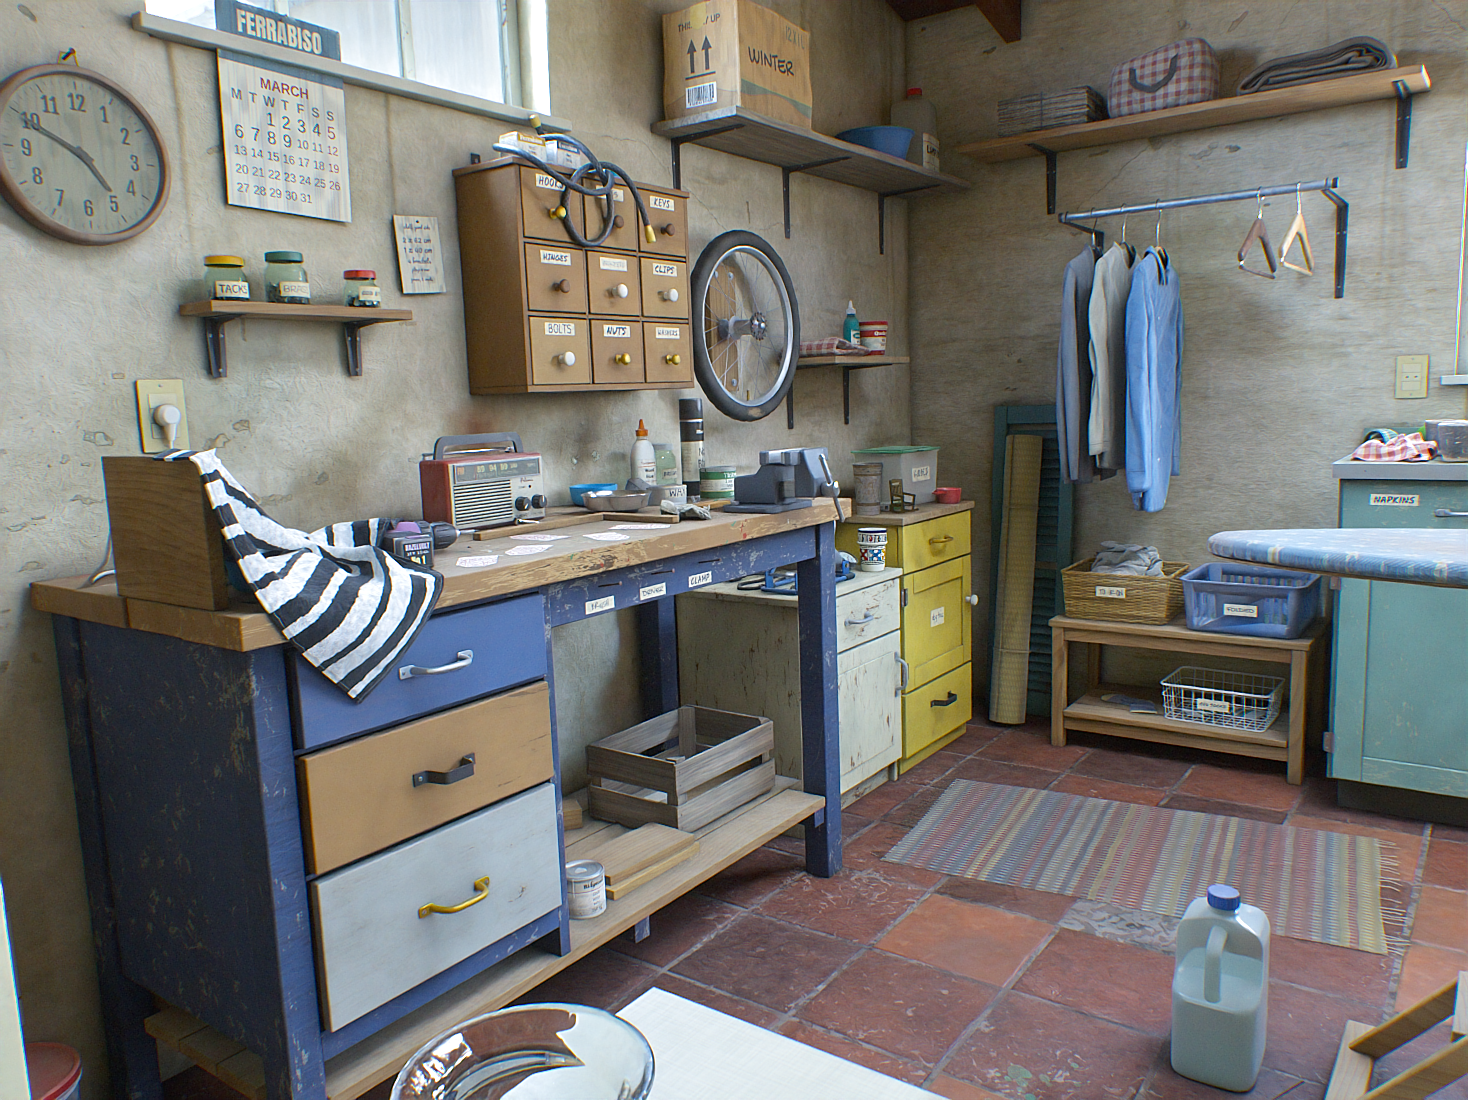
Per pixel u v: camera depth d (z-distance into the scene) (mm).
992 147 3402
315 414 2014
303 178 1954
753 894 2454
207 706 1425
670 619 2758
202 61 1810
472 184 2210
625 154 2654
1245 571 3307
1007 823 2788
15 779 1641
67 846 1705
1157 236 3086
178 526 1353
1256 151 3182
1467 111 2879
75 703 1641
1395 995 1968
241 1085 1514
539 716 1716
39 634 1657
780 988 2063
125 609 1460
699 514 2106
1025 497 3559
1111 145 3417
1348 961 2084
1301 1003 1951
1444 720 2609
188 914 1538
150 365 1768
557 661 2559
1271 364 3235
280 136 1914
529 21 2457
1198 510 3412
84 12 1661
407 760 1514
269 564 1332
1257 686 3264
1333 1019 1899
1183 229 3327
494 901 1660
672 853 2158
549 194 2212
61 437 1667
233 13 1834
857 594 2853
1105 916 2293
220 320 1821
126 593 1460
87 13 1664
